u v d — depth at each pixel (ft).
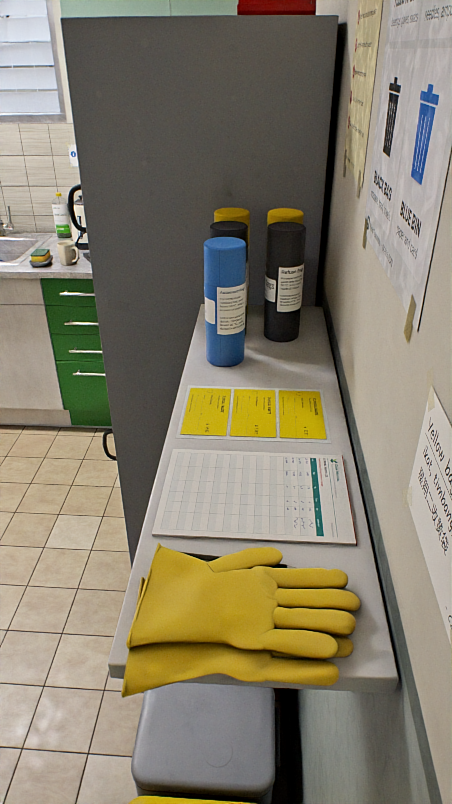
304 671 1.488
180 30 2.973
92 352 8.932
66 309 8.722
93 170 3.381
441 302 1.278
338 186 3.105
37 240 9.668
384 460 1.802
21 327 8.932
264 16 2.917
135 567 1.817
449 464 1.182
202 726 4.034
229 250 2.625
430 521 1.296
